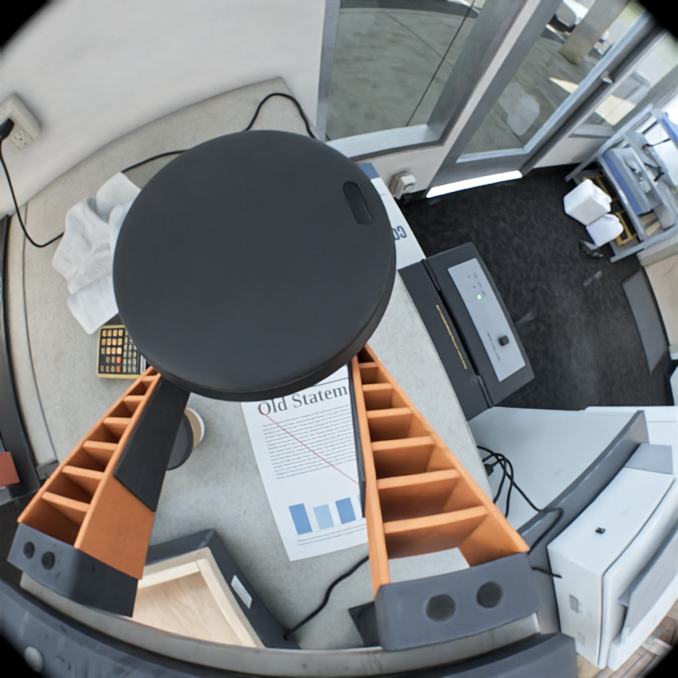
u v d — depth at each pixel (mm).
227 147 80
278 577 389
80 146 419
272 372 73
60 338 401
